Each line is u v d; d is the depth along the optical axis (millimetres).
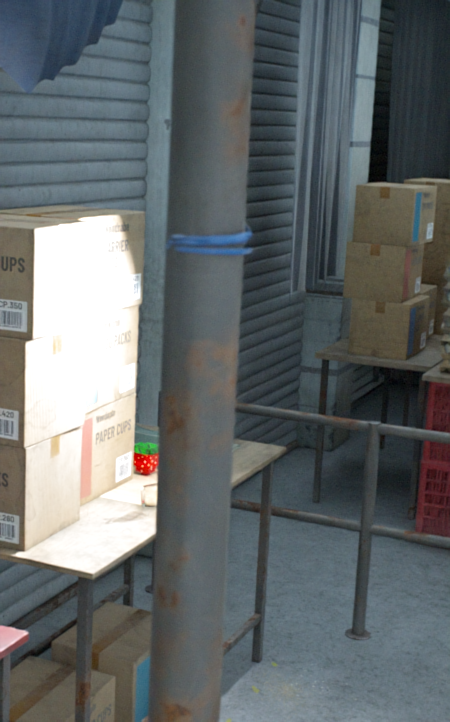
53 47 3207
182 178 706
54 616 4569
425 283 6493
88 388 3334
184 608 759
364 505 4387
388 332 5771
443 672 4229
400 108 7012
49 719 3241
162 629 769
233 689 4041
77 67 4283
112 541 3133
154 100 4816
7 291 2925
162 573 762
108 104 4527
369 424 4325
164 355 740
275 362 6589
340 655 4332
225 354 728
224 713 3875
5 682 2657
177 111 702
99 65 4422
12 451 2992
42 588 4557
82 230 3088
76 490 3249
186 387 729
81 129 4364
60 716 3260
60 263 3001
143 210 4898
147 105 4819
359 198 5721
